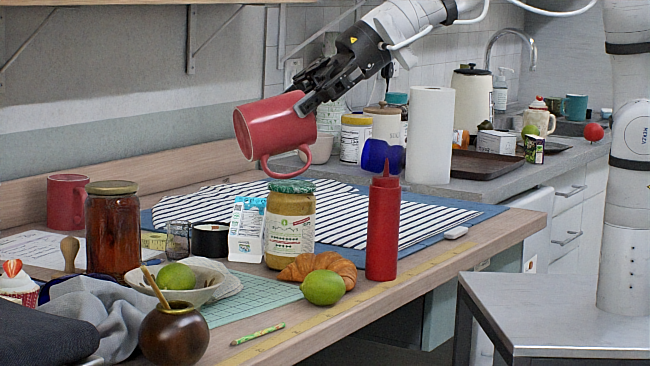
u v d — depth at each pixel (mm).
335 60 1657
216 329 1699
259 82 3021
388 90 3692
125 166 2537
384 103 3209
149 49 2595
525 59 4778
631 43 1799
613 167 1812
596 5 4610
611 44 1816
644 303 1837
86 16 2395
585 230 3799
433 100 2825
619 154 1802
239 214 2093
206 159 2811
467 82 3525
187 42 2711
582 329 1756
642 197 1803
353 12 3413
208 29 2787
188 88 2746
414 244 2261
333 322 1765
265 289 1907
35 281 1848
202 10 2755
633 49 1797
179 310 1494
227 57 2874
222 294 1824
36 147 2314
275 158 3122
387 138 3186
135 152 2598
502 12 4504
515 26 4654
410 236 2299
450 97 2841
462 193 2807
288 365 1655
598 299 1871
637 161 1789
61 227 2249
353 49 1650
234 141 2911
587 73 4664
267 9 2993
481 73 3531
